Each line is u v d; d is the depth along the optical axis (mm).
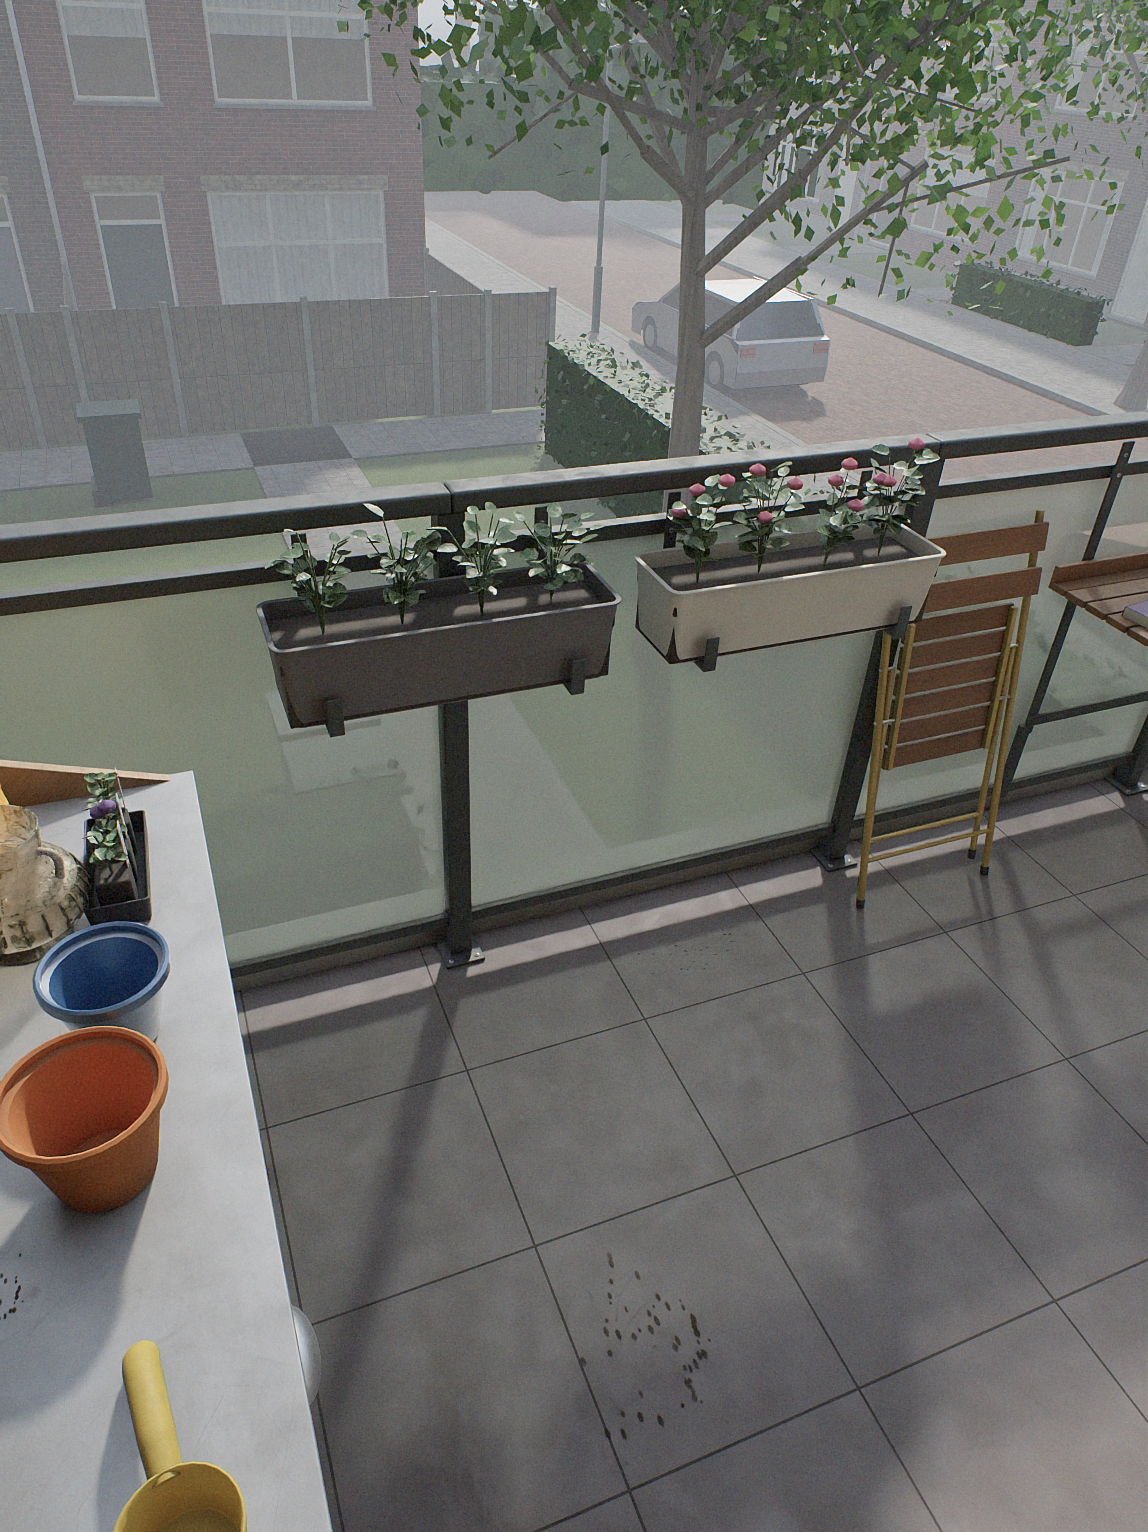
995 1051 2230
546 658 1793
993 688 2465
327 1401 1618
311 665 1630
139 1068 922
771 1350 1707
